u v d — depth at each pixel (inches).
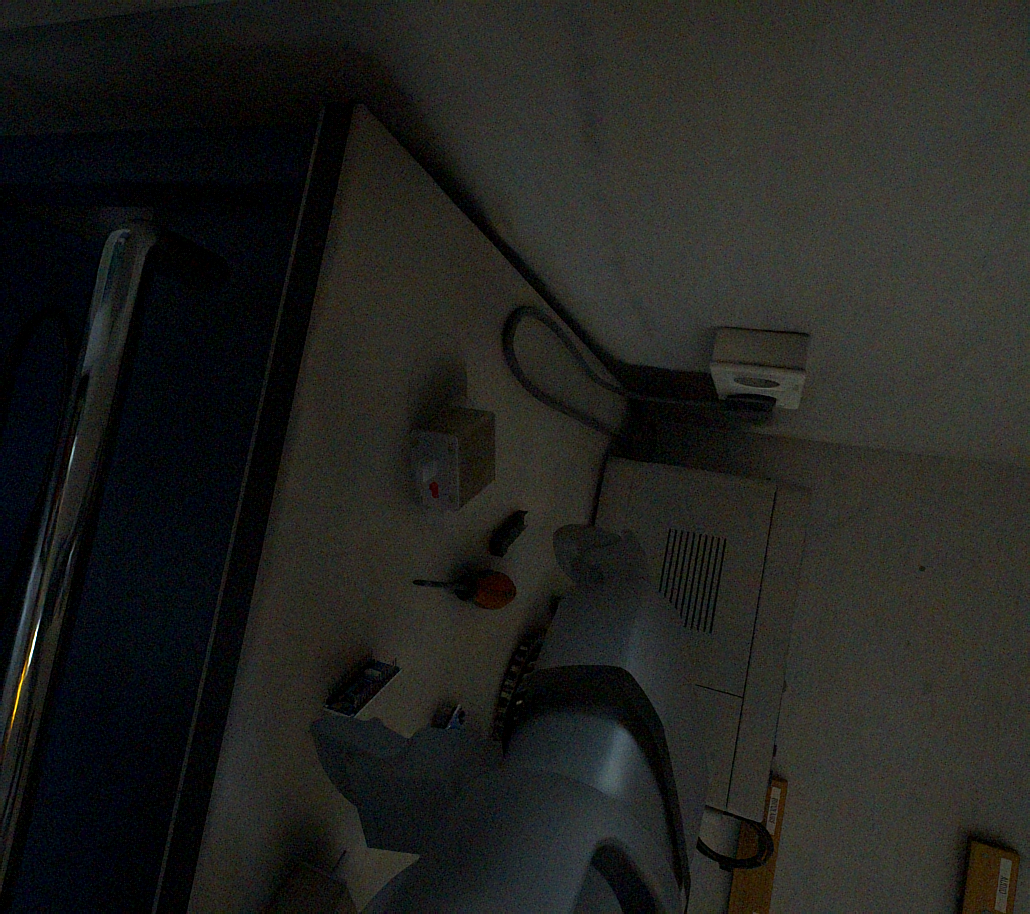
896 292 17.71
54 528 10.06
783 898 41.76
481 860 5.03
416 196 13.21
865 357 23.96
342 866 13.07
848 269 16.83
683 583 28.17
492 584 17.73
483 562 19.16
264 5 10.88
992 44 8.94
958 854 38.97
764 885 41.46
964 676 39.96
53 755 13.19
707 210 15.09
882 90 10.20
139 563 13.05
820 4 8.81
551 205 16.31
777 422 40.30
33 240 22.18
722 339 23.25
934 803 39.68
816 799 41.82
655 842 6.26
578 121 12.52
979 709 39.50
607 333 27.16
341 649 13.08
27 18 11.72
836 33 9.25
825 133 11.51
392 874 16.63
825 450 44.19
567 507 26.36
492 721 21.85
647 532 28.99
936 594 40.99
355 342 12.06
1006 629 39.54
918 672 40.80
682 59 10.33
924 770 40.06
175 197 13.73
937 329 19.86
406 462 14.35
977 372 23.29
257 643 10.81
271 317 12.68
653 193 14.76
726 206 14.74
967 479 41.19
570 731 6.54
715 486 28.29
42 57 13.78
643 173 13.98
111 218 23.99
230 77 13.22
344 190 11.24
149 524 13.09
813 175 12.88
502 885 4.79
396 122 13.76
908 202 13.21
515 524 20.18
